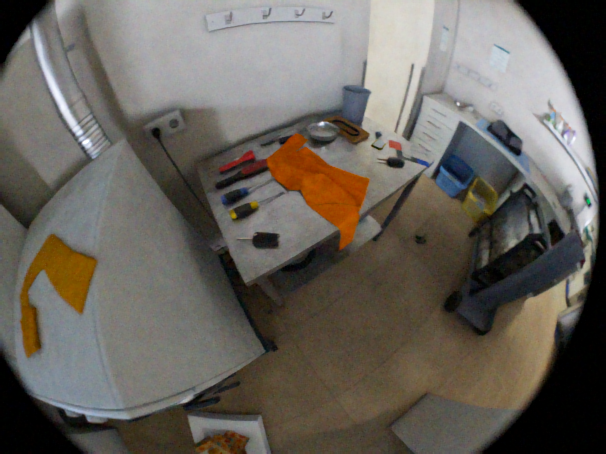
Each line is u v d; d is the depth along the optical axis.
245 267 0.486
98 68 0.286
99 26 0.172
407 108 1.497
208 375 0.238
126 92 0.421
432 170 1.658
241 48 0.532
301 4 0.452
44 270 0.139
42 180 0.331
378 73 1.650
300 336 1.049
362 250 1.379
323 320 1.101
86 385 0.057
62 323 0.097
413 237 1.384
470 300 0.847
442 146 1.406
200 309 0.408
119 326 0.139
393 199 1.649
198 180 0.887
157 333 0.202
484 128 0.923
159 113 0.557
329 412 0.687
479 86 0.957
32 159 0.249
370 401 0.689
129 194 0.329
